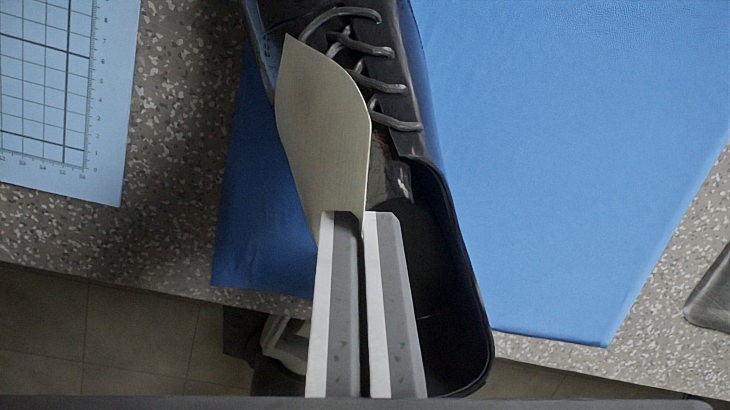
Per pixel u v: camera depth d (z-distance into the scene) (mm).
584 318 348
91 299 1394
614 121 280
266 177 279
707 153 293
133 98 254
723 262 330
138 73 249
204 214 288
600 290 337
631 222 312
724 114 282
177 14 237
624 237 318
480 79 263
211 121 263
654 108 278
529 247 316
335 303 91
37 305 1390
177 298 1415
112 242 292
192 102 257
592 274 330
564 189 298
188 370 1546
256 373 1174
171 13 237
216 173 277
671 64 266
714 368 384
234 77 253
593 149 287
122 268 301
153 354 1505
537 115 275
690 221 317
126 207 283
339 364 79
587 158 289
